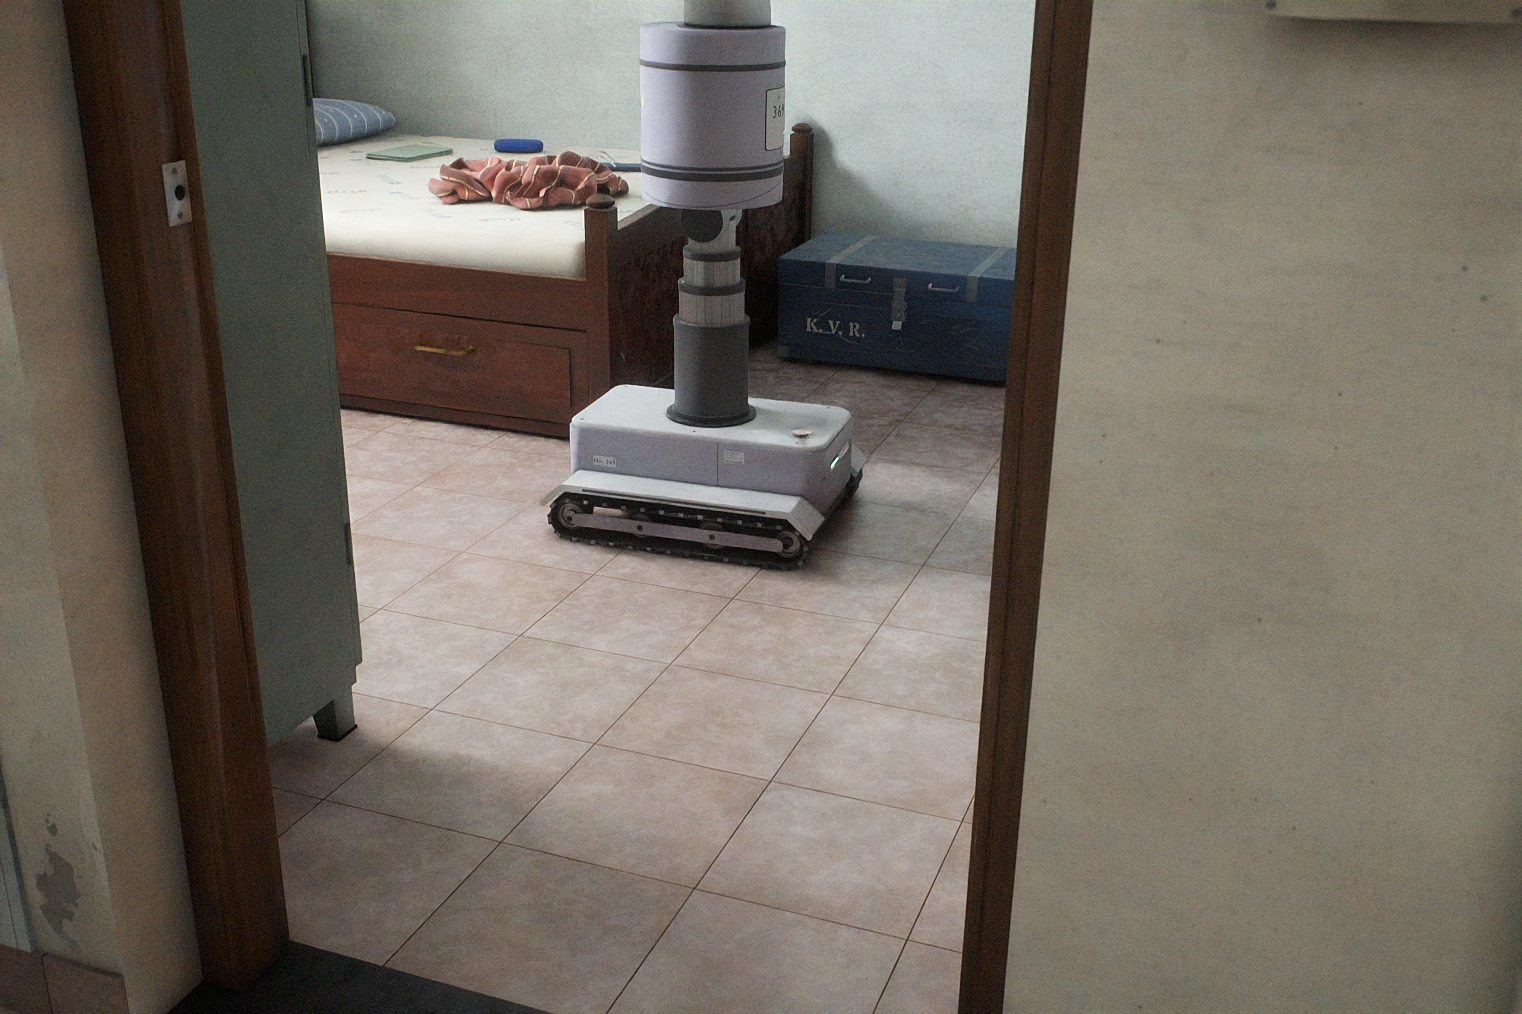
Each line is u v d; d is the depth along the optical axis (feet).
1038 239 4.073
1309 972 4.083
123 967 5.866
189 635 5.685
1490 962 3.892
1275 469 3.663
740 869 7.128
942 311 14.357
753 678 8.900
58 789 5.637
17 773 5.689
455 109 17.654
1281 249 3.489
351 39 17.824
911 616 9.716
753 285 15.368
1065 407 3.794
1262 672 3.846
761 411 11.038
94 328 5.260
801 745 8.194
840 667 9.046
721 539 10.434
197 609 5.672
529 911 6.806
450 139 17.226
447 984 6.338
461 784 7.780
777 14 15.953
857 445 12.810
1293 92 3.369
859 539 10.894
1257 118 3.413
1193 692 3.930
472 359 12.790
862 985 6.371
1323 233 3.446
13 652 5.471
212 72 6.517
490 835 7.358
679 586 10.092
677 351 10.681
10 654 5.480
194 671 5.740
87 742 5.513
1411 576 3.635
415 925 6.701
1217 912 4.119
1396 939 3.962
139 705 5.741
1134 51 3.457
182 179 5.273
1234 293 3.559
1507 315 3.369
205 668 5.763
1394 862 3.893
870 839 7.374
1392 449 3.552
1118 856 4.168
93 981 5.897
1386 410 3.527
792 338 14.989
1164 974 4.242
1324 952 4.047
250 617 6.036
